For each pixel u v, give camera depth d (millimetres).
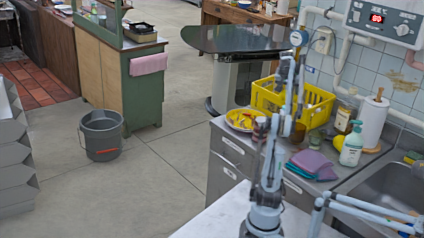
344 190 1478
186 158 3018
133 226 2356
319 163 1565
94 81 3356
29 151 2221
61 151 2982
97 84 3322
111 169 2831
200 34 3415
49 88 3911
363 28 1543
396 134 1771
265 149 1688
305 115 1753
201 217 1421
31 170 2283
